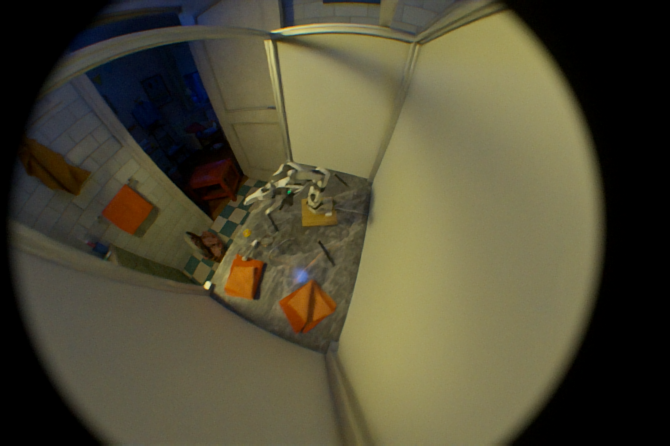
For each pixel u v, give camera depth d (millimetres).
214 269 1259
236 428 61
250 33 220
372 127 540
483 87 57
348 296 487
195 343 179
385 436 53
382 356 158
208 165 1459
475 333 54
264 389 147
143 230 762
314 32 251
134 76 762
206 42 458
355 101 467
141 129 1375
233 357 201
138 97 950
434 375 66
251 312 463
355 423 85
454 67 92
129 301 145
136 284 203
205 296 459
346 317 444
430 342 94
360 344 249
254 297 493
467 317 68
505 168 56
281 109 579
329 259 561
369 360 183
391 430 54
